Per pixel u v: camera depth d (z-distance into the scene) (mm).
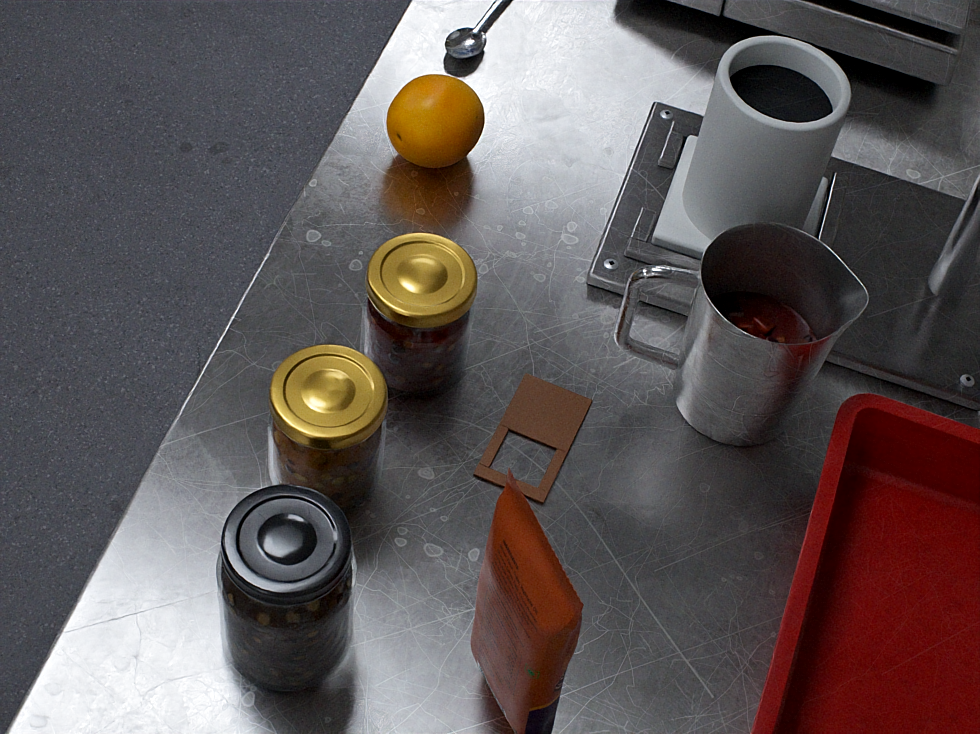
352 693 875
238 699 865
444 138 1070
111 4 2494
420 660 891
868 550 958
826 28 1198
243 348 1007
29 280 2150
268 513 814
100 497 1961
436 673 887
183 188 2276
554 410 999
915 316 1062
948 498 984
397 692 878
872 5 1180
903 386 1041
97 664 869
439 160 1083
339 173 1104
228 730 854
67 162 2285
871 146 1174
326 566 798
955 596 944
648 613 922
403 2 2559
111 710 854
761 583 942
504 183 1113
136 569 906
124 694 860
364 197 1093
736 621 925
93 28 2457
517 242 1082
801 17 1198
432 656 893
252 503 815
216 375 992
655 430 1000
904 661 914
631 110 1170
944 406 1034
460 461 972
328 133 2368
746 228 958
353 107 1143
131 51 2434
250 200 2274
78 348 2091
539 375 1017
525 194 1109
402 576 921
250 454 961
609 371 1024
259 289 1036
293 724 860
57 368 2069
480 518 950
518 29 1211
